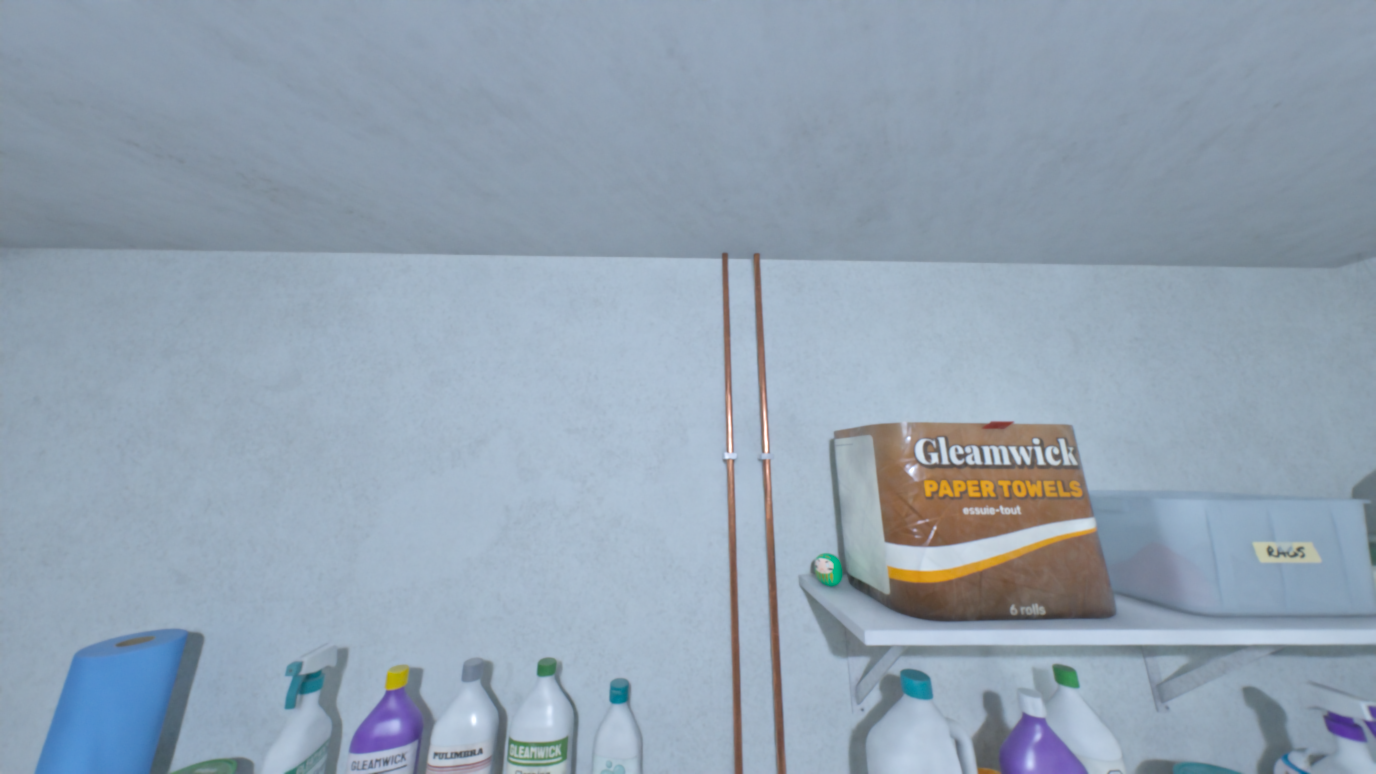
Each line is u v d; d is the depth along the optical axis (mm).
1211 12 468
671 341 976
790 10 468
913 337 992
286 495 869
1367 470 932
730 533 835
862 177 739
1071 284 1038
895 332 994
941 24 482
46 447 884
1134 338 1003
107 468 876
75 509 854
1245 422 955
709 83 559
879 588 665
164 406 912
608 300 1000
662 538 863
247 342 953
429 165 716
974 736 784
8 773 739
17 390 914
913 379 964
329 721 708
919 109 598
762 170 723
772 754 770
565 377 948
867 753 625
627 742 656
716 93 574
